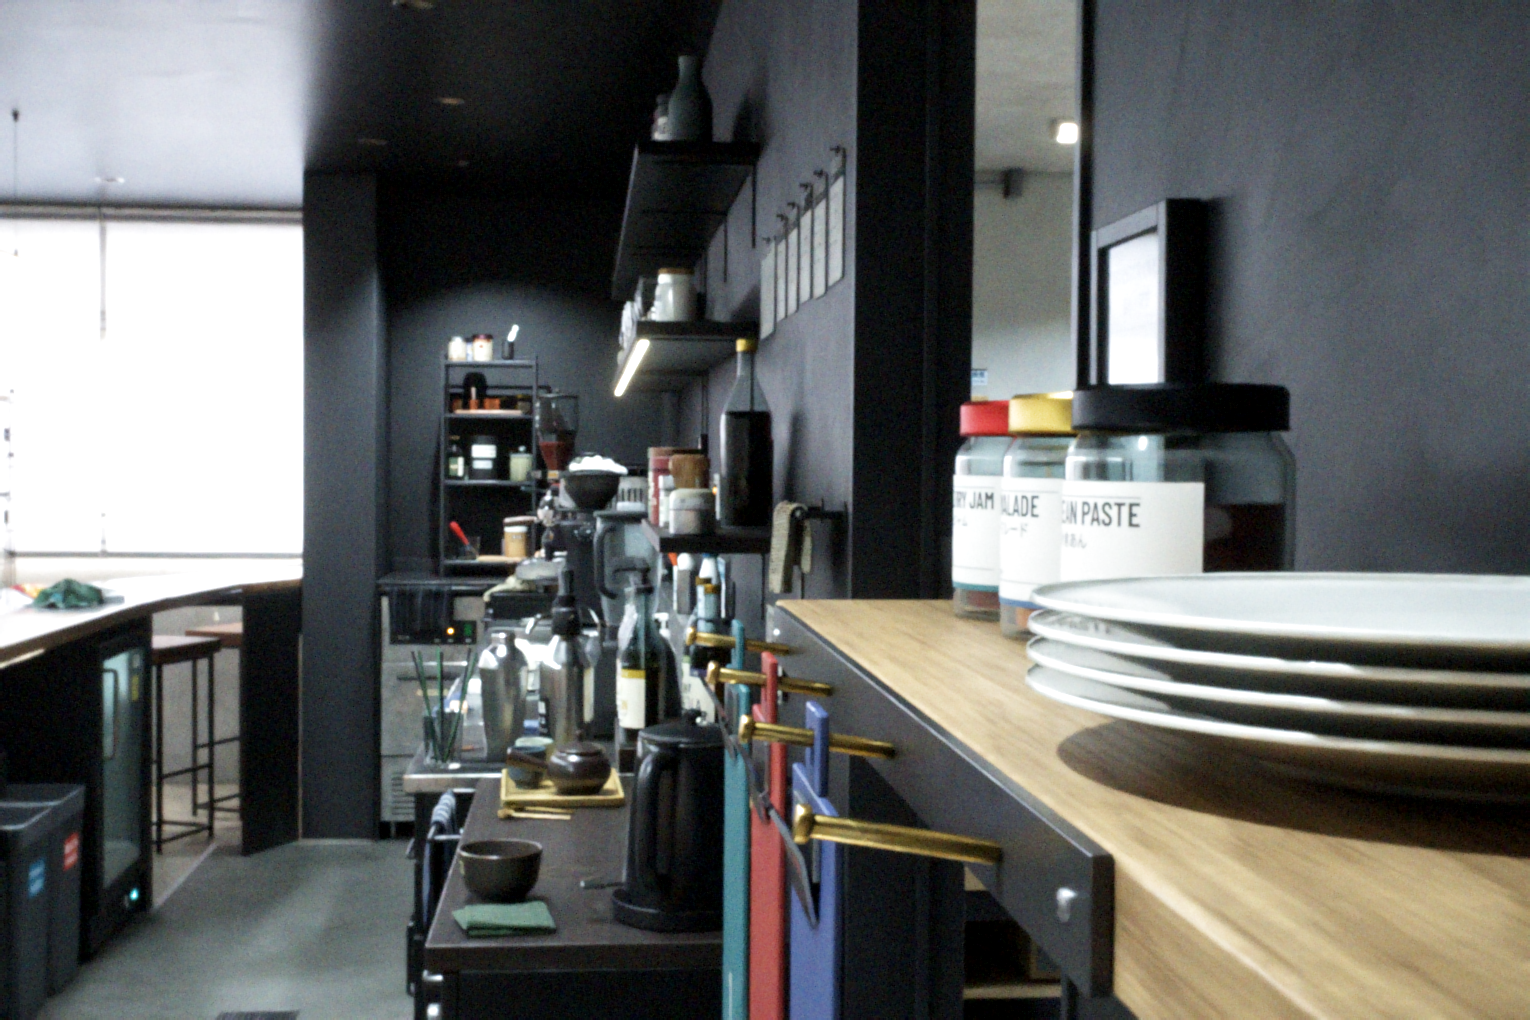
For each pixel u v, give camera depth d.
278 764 6.413
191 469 7.513
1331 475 0.723
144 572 7.577
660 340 3.197
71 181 6.753
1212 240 0.862
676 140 3.118
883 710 0.501
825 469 2.245
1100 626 0.421
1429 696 0.310
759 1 3.151
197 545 7.526
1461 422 0.616
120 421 7.479
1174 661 0.330
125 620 5.205
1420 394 0.646
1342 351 0.713
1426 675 0.298
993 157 6.018
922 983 1.998
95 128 5.641
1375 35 0.685
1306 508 0.748
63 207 7.386
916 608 0.781
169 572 7.587
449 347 6.755
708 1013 2.043
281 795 6.432
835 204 2.150
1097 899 0.296
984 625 0.704
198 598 5.850
